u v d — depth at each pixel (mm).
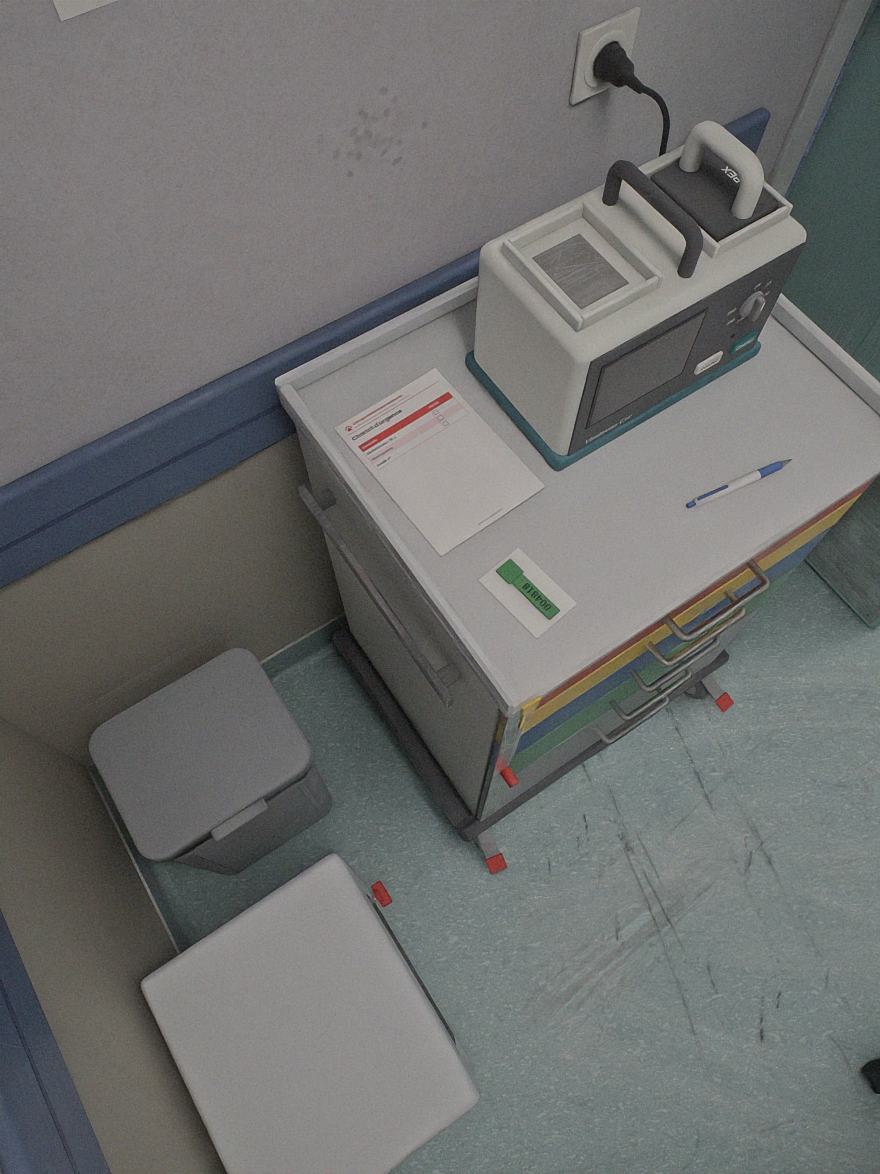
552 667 852
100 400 921
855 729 1767
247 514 1264
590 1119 1474
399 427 973
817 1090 1493
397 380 1003
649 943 1593
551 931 1602
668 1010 1546
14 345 805
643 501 933
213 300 902
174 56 680
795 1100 1486
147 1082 1043
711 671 1659
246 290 918
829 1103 1485
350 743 1754
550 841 1671
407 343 1026
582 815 1693
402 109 848
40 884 1082
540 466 952
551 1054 1516
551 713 1023
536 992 1558
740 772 1729
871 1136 1464
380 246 983
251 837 1458
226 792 1259
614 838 1674
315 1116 1075
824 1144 1459
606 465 953
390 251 999
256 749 1286
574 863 1654
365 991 1135
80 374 878
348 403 989
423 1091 1087
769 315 1045
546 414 901
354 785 1718
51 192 709
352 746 1751
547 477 946
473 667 857
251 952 1156
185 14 659
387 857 1659
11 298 765
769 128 1256
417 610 1001
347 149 848
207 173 779
